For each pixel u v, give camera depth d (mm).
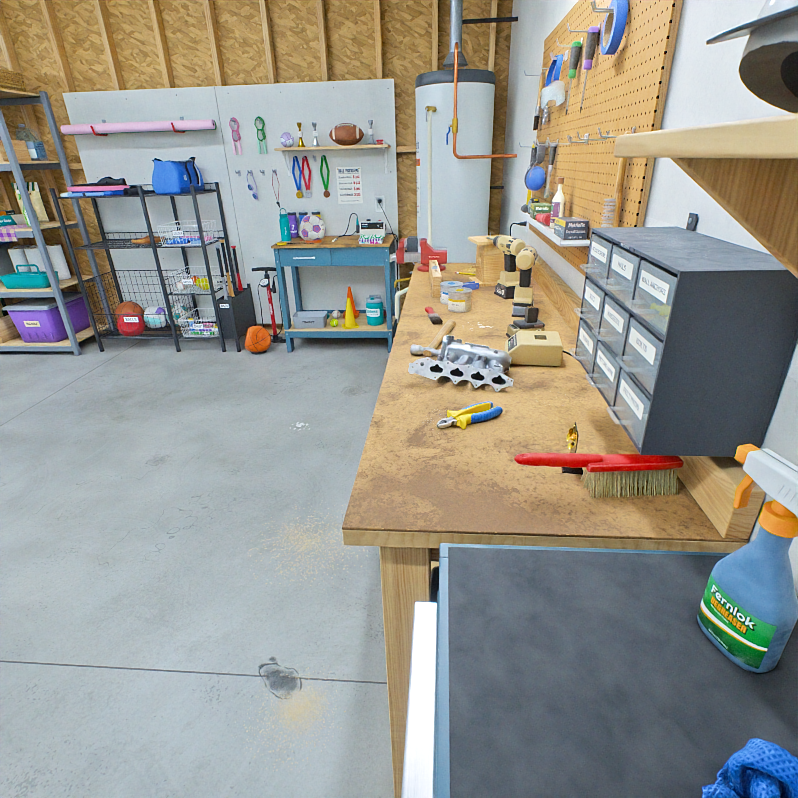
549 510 815
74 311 4377
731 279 618
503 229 3871
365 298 4375
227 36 3684
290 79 3774
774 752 406
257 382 3588
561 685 511
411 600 914
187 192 3749
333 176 3957
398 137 3890
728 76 814
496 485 881
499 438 1027
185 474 2547
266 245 4238
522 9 3022
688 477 849
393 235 3969
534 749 457
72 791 1266
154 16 3590
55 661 1601
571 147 1720
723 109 827
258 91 3737
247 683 1516
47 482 2516
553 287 1906
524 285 1746
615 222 1222
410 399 1204
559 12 2033
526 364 1366
